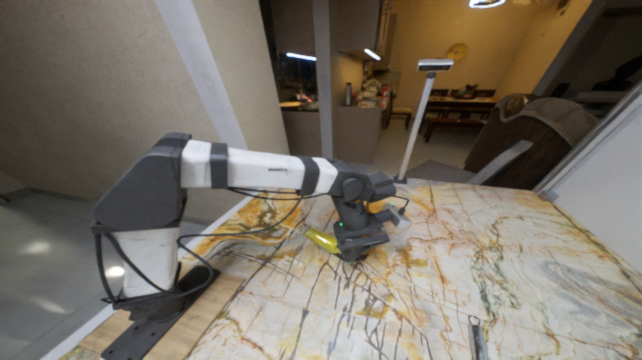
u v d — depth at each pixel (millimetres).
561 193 718
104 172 1315
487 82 4099
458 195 780
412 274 473
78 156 1249
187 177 205
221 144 240
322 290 438
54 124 1069
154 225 215
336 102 2005
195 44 606
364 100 2570
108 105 873
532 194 785
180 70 676
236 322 382
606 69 2937
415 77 4336
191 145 217
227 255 524
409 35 3874
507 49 3686
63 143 1183
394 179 880
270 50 3567
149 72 710
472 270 482
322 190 295
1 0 653
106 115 922
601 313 395
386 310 401
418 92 4524
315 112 1963
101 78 779
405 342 353
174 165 182
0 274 1142
